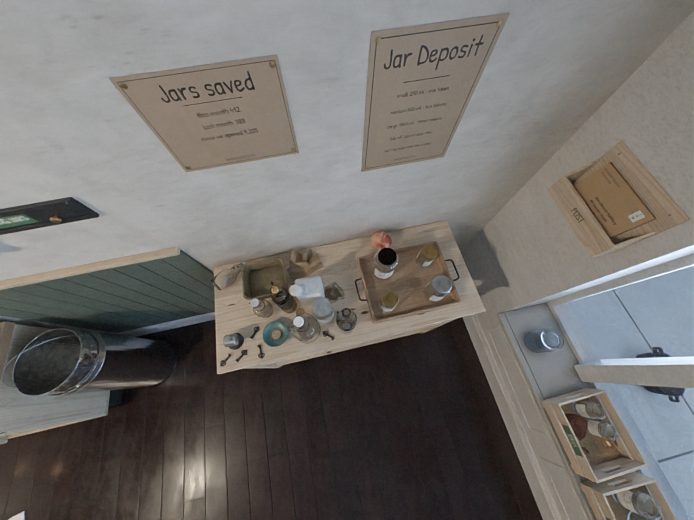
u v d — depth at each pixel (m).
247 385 1.700
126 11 0.378
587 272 0.920
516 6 0.484
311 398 1.669
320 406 1.651
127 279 1.074
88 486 1.500
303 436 1.589
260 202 0.832
